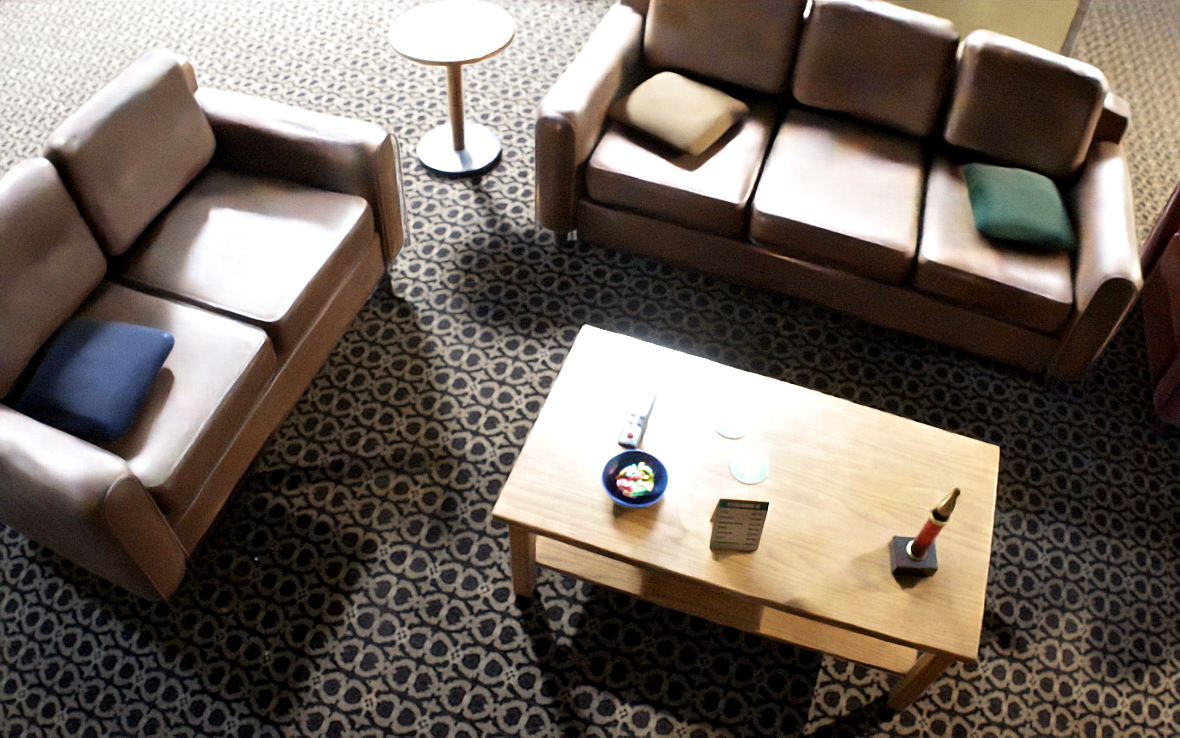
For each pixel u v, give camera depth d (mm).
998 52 2610
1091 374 2929
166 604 2240
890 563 1956
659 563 1940
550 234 3191
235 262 2436
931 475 2114
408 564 2374
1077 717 2157
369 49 3937
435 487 2528
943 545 1994
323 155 2568
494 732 2104
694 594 2204
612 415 2178
